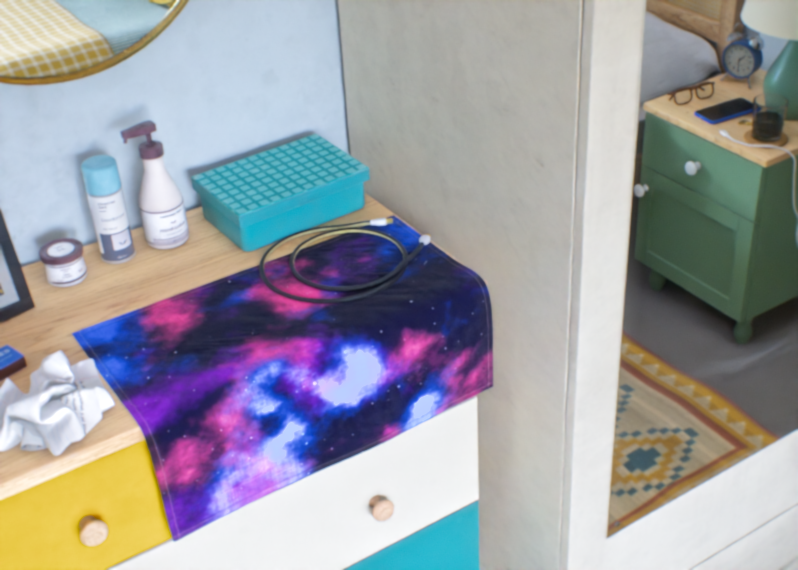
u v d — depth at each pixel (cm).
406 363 149.6
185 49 164.1
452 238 167.6
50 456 129.0
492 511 187.5
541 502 172.2
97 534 133.4
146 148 157.9
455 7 146.4
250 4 166.6
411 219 176.5
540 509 173.2
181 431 134.4
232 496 143.2
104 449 131.0
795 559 217.6
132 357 143.5
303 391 142.1
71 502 133.3
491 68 144.2
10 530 130.3
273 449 143.5
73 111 159.0
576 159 136.3
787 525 207.5
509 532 184.8
